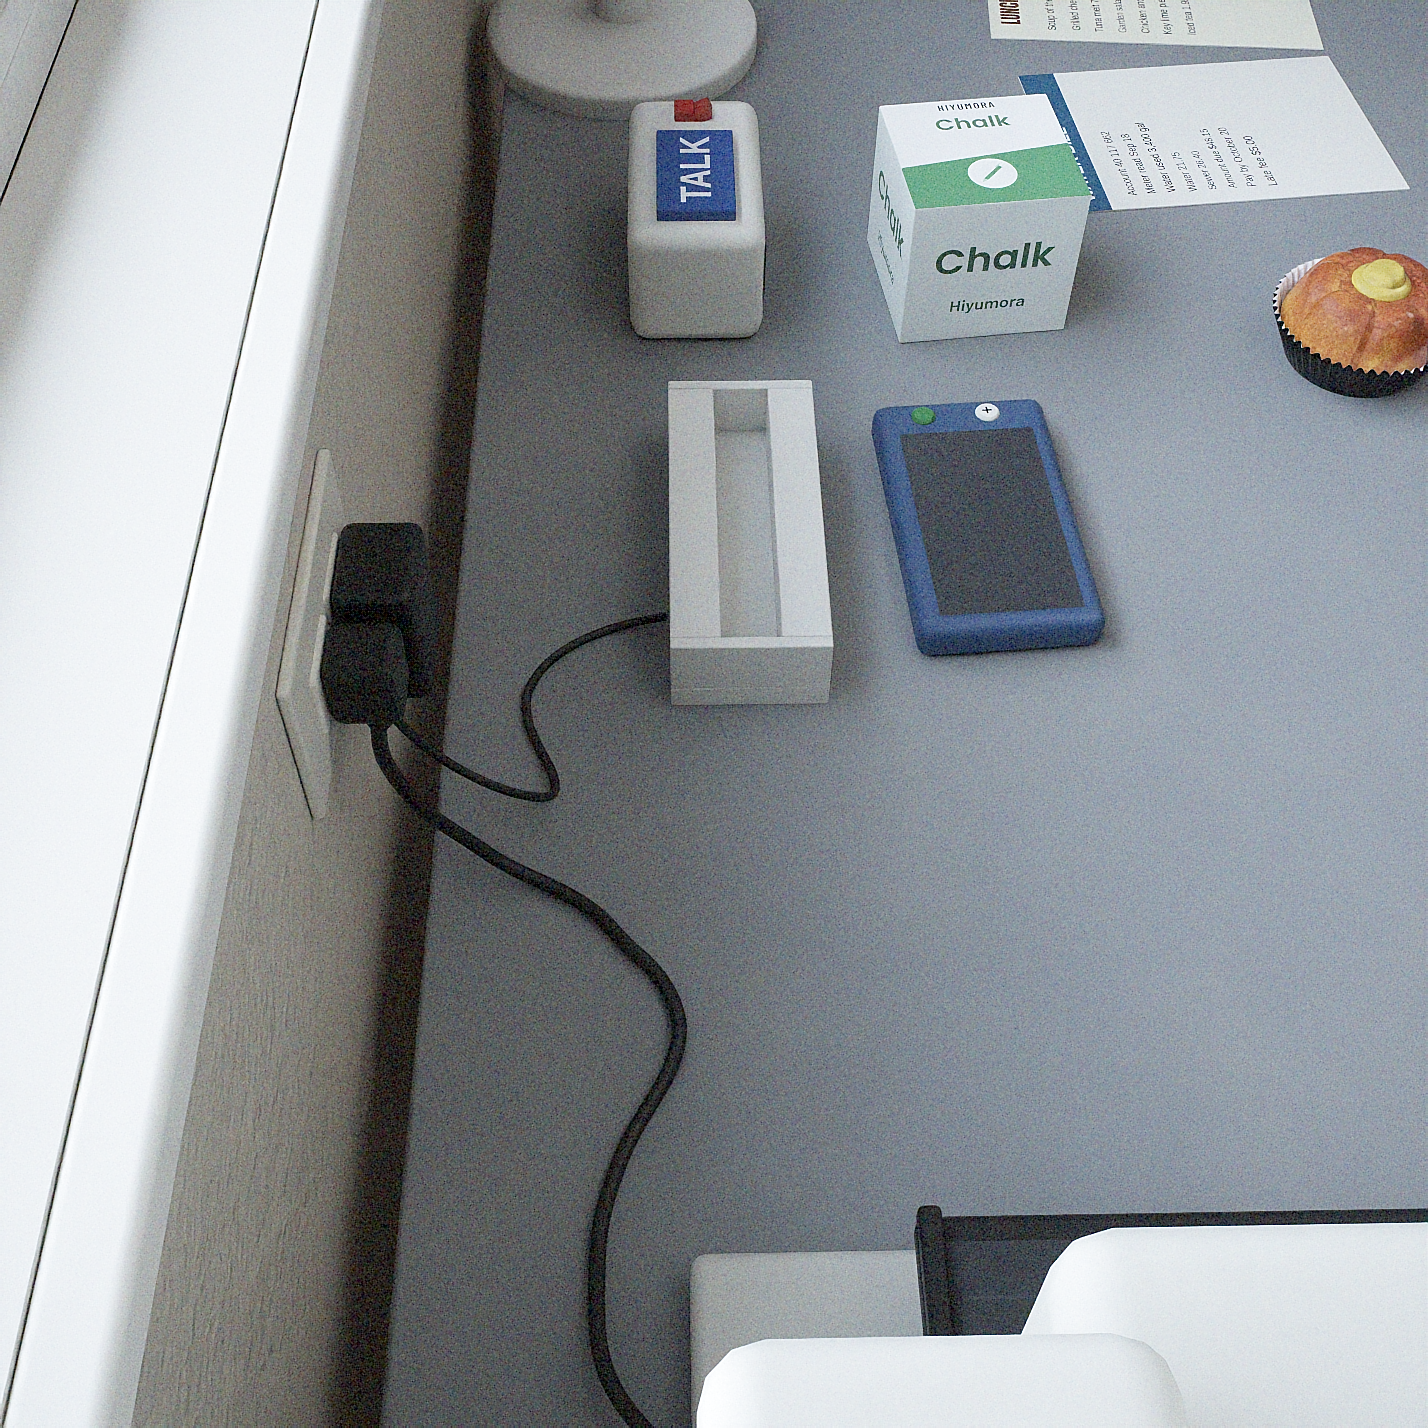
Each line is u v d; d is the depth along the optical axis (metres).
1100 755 0.761
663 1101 0.658
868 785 0.750
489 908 0.710
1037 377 0.913
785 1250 0.623
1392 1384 0.278
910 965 0.695
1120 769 0.756
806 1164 0.643
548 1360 0.599
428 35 0.924
